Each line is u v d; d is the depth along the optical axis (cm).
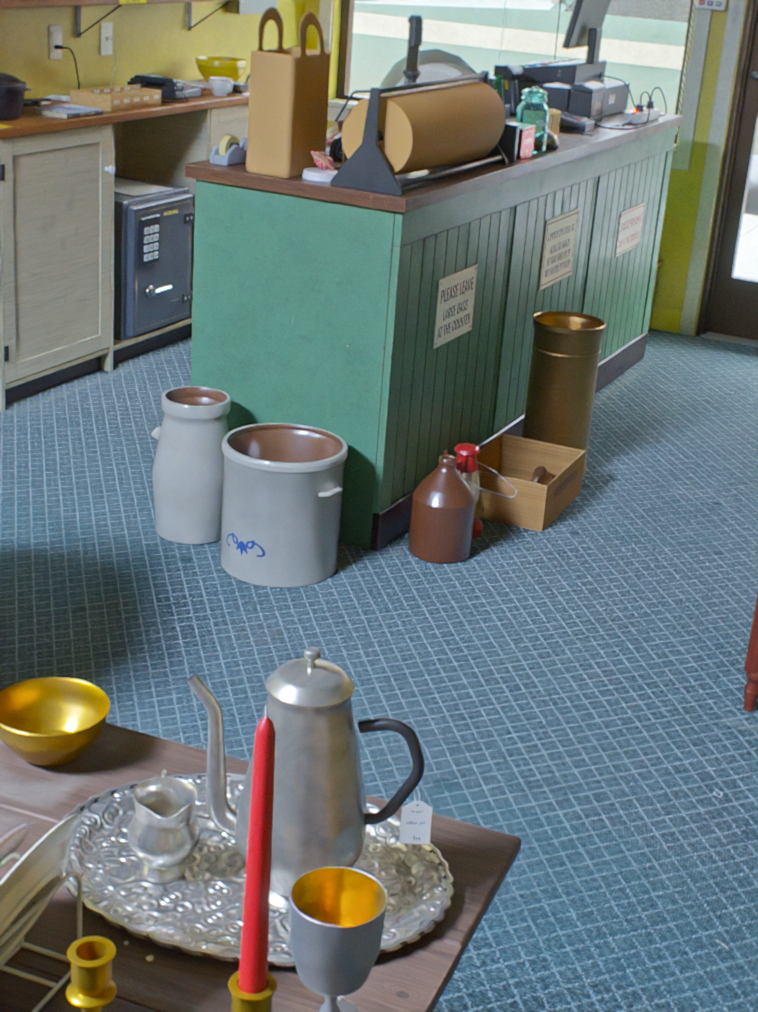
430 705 331.7
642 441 512.1
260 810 102.6
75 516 416.8
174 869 146.9
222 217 398.9
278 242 393.5
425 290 399.9
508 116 532.2
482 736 320.8
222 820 143.9
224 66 596.7
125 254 537.9
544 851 283.0
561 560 412.0
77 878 131.1
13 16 515.1
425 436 422.7
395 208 373.5
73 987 111.8
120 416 498.2
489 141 421.4
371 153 374.7
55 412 497.3
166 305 562.7
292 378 404.0
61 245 502.9
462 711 330.3
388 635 362.2
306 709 135.3
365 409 396.8
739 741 326.7
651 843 288.0
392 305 384.3
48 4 490.1
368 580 390.9
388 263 381.1
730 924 266.4
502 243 442.6
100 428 485.8
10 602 364.5
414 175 405.3
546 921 263.4
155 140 576.3
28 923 130.8
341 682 137.3
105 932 139.4
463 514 400.0
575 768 311.4
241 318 405.6
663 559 417.7
